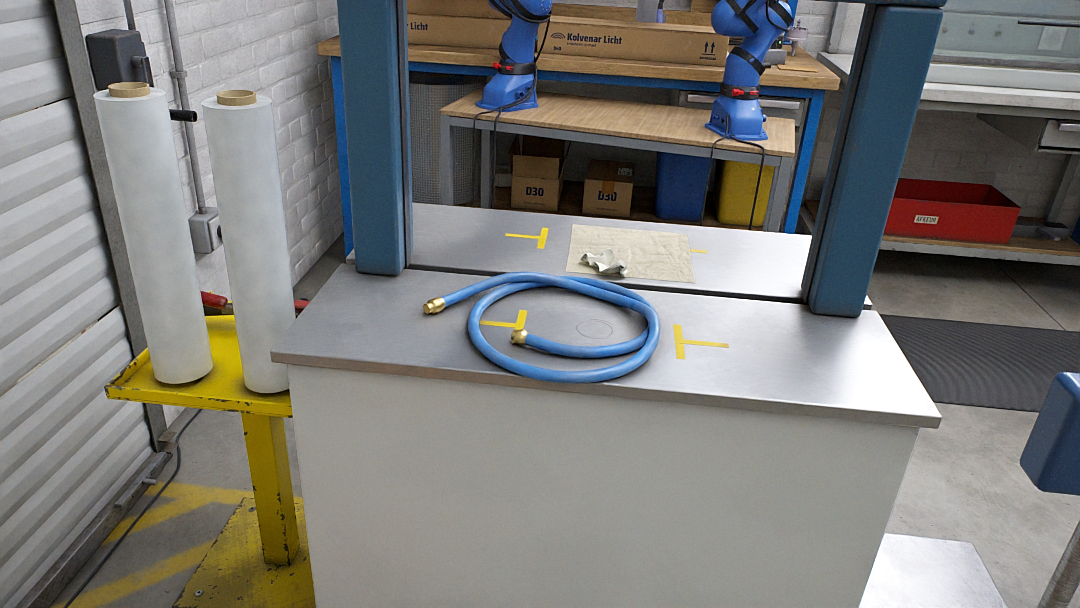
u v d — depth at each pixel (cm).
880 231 111.2
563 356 104.2
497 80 253.6
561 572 117.4
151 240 123.3
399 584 122.5
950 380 255.7
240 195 117.7
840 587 112.7
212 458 203.9
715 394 97.8
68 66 151.8
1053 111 266.2
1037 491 207.5
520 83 253.5
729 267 133.3
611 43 267.5
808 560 111.0
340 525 118.0
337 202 335.2
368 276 123.5
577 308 116.9
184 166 210.4
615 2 330.2
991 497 204.5
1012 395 249.2
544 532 114.1
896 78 101.5
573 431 105.1
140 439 189.7
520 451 107.7
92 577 167.1
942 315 299.2
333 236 333.6
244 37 237.5
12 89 141.6
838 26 317.7
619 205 320.8
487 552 117.2
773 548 110.7
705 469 105.6
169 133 120.0
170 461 202.0
